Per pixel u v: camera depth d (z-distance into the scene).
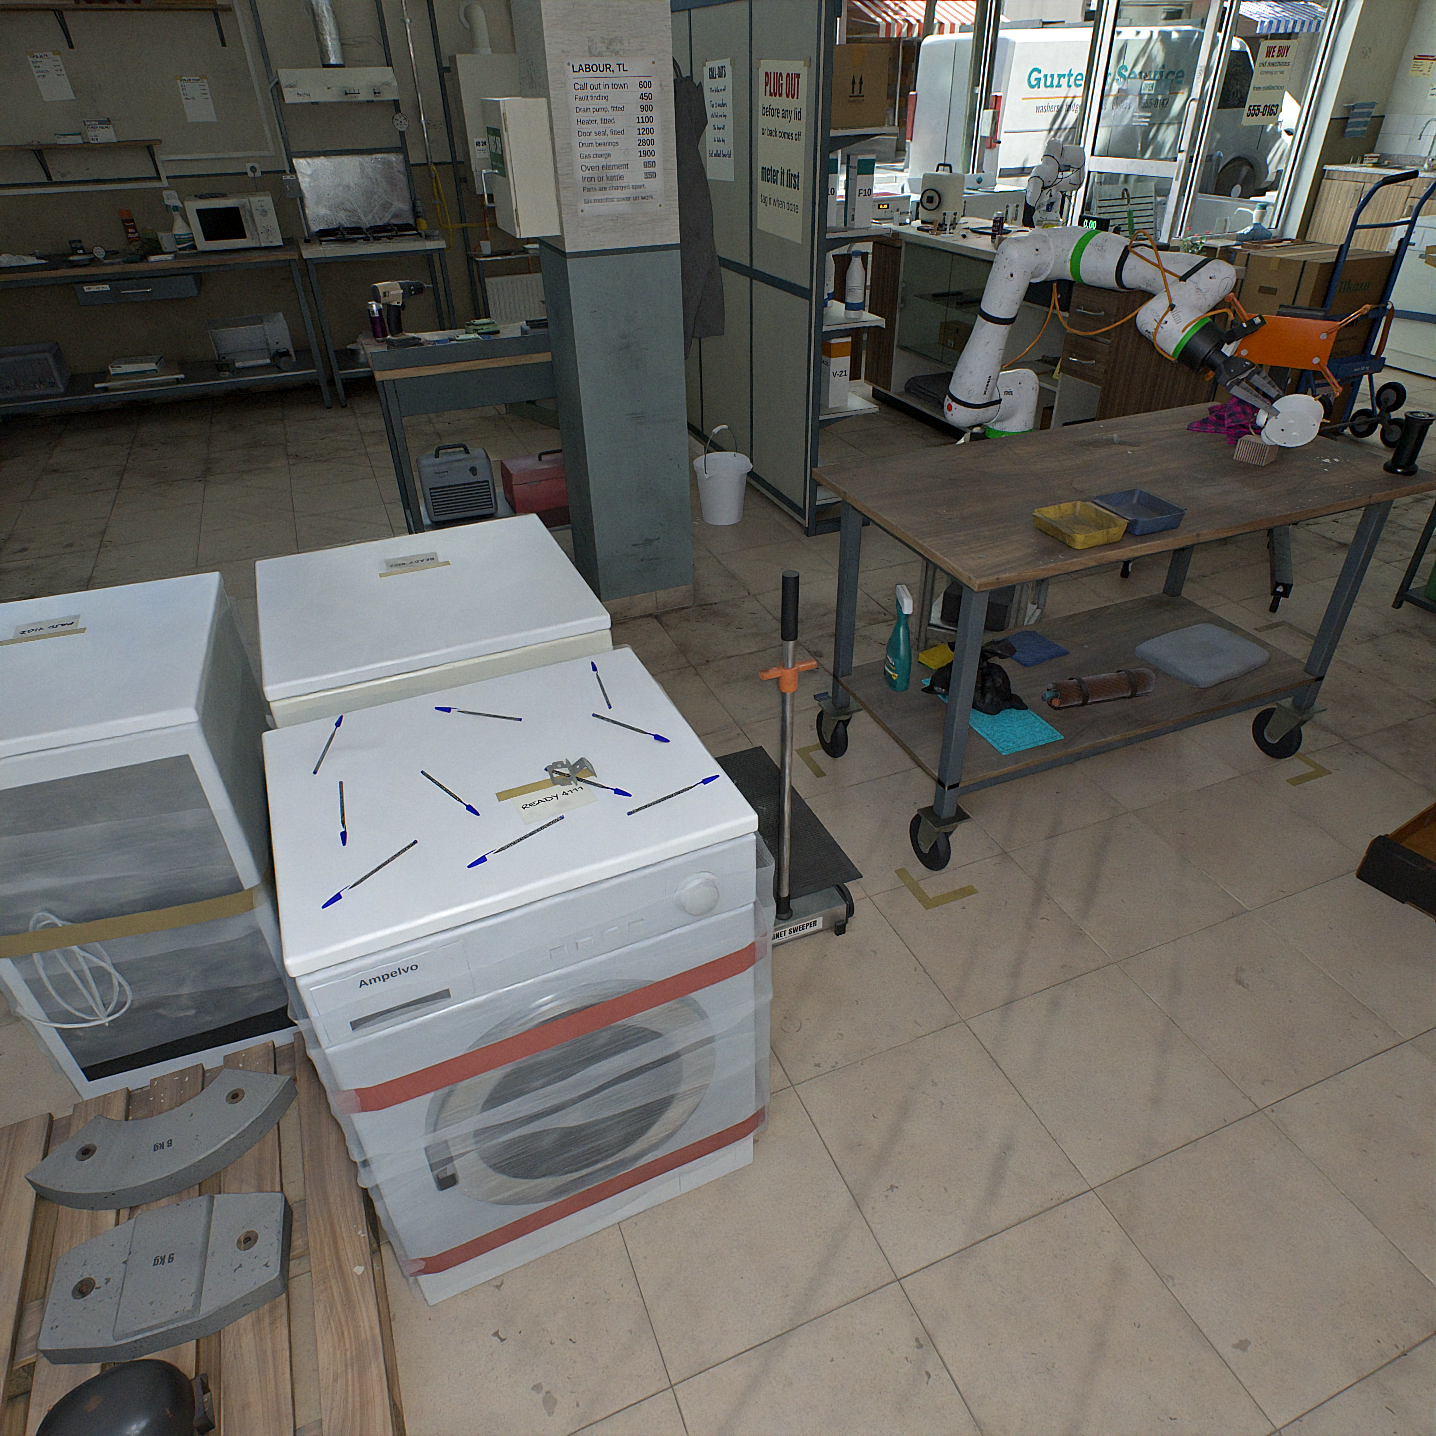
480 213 6.229
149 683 1.597
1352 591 2.424
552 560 1.960
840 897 2.220
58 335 5.713
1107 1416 1.429
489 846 1.235
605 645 1.783
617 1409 1.449
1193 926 2.234
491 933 1.182
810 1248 1.641
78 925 1.636
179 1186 1.609
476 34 5.568
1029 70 10.997
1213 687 2.530
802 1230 1.667
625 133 2.726
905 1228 1.666
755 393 4.265
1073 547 1.929
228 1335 1.432
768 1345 1.517
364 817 1.288
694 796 1.312
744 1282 1.597
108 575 3.956
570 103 2.636
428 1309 1.572
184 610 1.817
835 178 3.536
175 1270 1.443
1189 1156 1.765
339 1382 1.377
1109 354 3.970
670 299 3.019
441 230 6.194
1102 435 2.519
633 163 2.774
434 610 1.786
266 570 1.947
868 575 3.816
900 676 2.510
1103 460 2.361
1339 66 8.171
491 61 5.559
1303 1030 1.989
